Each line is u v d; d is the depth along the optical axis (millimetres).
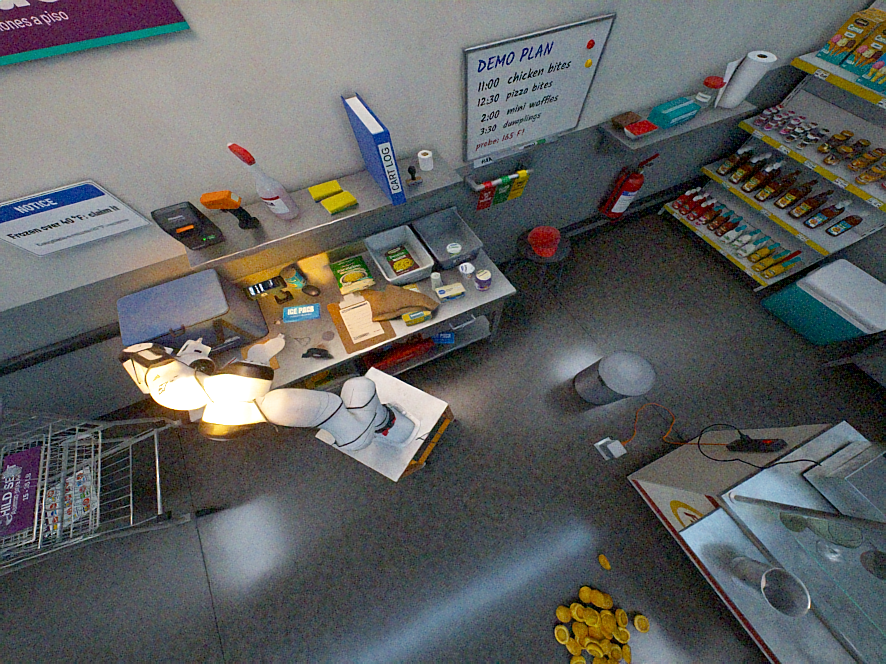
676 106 1538
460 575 1736
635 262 2681
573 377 2234
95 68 742
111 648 1618
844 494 1047
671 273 2625
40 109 761
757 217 2604
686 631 1621
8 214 903
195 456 2028
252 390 756
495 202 1719
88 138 843
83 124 815
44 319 1251
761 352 2301
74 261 1105
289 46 852
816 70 1728
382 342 1437
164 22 718
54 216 954
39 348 1358
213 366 1003
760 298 2507
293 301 1541
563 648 1597
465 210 1761
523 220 2105
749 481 1148
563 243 1972
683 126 1593
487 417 2116
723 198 2751
